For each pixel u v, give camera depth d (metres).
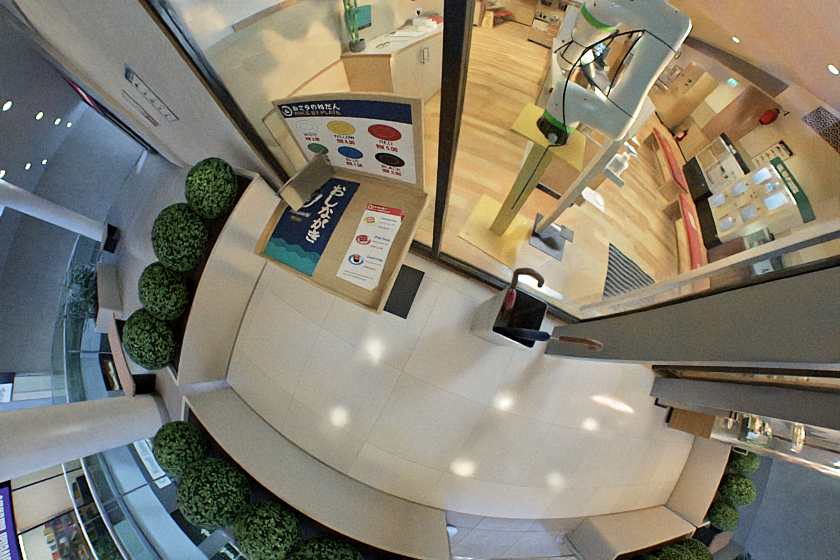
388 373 1.345
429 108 1.920
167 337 0.748
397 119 0.360
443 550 0.584
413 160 0.471
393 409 1.284
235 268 1.239
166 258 0.697
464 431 1.228
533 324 0.990
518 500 1.007
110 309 1.200
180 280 0.850
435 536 0.713
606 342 0.749
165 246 0.662
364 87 1.287
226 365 1.326
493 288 1.454
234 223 1.090
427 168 1.698
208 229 1.105
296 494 0.706
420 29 1.092
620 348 0.632
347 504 0.826
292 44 0.624
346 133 0.436
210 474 0.456
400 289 1.457
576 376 1.269
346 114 0.373
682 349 0.300
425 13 1.209
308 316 1.443
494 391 1.291
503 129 1.827
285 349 1.387
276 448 1.024
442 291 1.460
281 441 1.138
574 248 1.506
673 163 1.351
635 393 1.151
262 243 0.583
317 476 0.980
